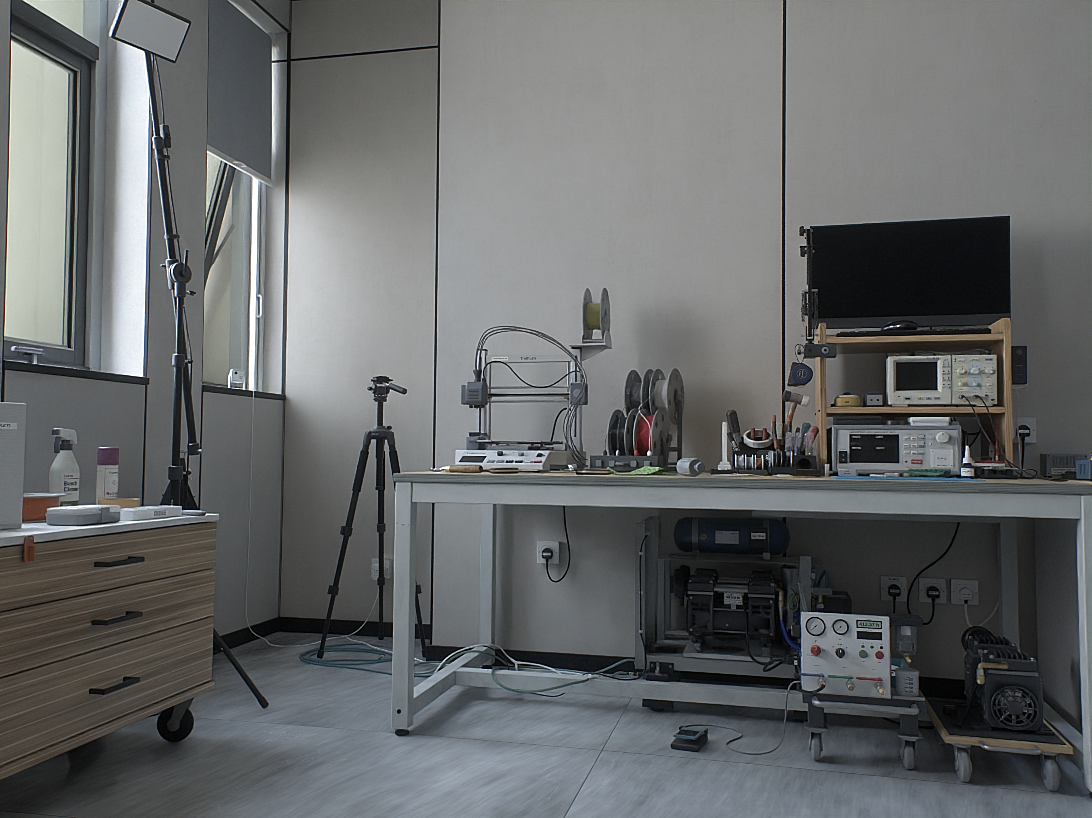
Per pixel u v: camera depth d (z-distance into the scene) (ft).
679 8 11.696
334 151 14.225
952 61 10.918
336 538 13.923
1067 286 10.523
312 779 7.752
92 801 7.294
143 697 7.930
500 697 10.341
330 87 14.289
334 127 14.243
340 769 7.993
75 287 11.039
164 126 10.379
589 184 11.861
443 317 12.241
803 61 11.311
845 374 11.026
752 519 10.784
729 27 11.539
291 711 9.751
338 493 13.950
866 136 11.099
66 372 9.850
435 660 12.005
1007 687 7.963
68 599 7.092
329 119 14.269
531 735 8.971
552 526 11.767
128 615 7.533
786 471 9.292
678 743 8.605
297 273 14.277
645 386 10.924
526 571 11.819
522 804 7.229
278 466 14.070
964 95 10.869
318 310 14.166
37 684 6.808
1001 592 10.286
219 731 9.064
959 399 9.500
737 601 10.009
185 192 11.883
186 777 7.806
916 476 9.300
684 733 8.640
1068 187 10.570
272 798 7.335
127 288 11.246
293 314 14.261
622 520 11.563
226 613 12.743
